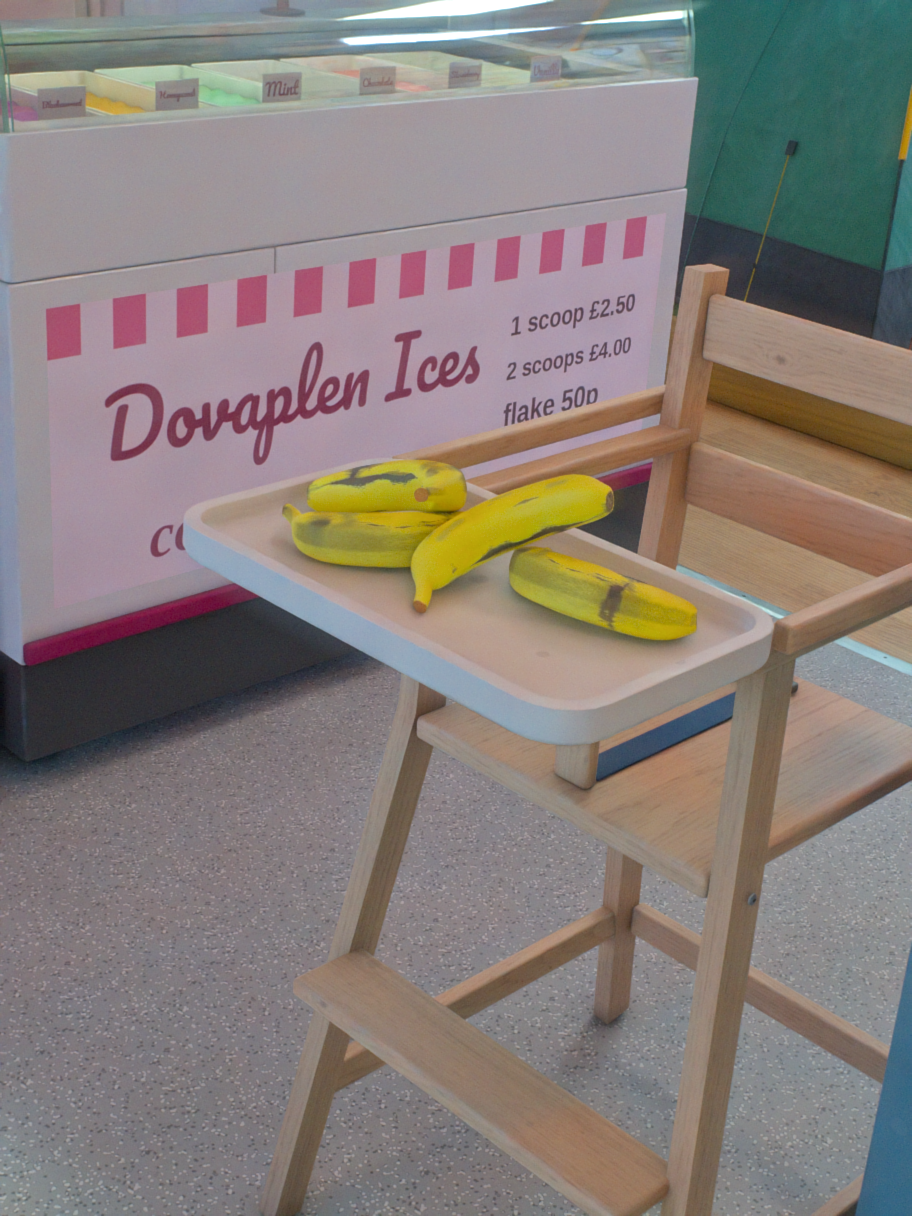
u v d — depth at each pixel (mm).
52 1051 1943
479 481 1485
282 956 2126
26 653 2307
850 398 1518
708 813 1402
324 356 2500
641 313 2950
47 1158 1794
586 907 2263
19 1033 1966
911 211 3969
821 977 2160
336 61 2985
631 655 1171
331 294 2470
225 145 2263
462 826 2419
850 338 1505
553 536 1328
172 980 2070
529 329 2774
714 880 1315
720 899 1313
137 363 2284
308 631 2668
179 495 2407
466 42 3119
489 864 2338
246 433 2450
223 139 2258
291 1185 1718
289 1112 1691
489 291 2684
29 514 2250
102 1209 1736
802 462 3863
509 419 2814
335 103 2398
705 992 1331
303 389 2495
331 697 2733
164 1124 1850
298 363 2472
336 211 2426
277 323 2421
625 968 2019
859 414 3919
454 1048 1498
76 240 2161
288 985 2076
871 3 4083
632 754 1474
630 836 1367
